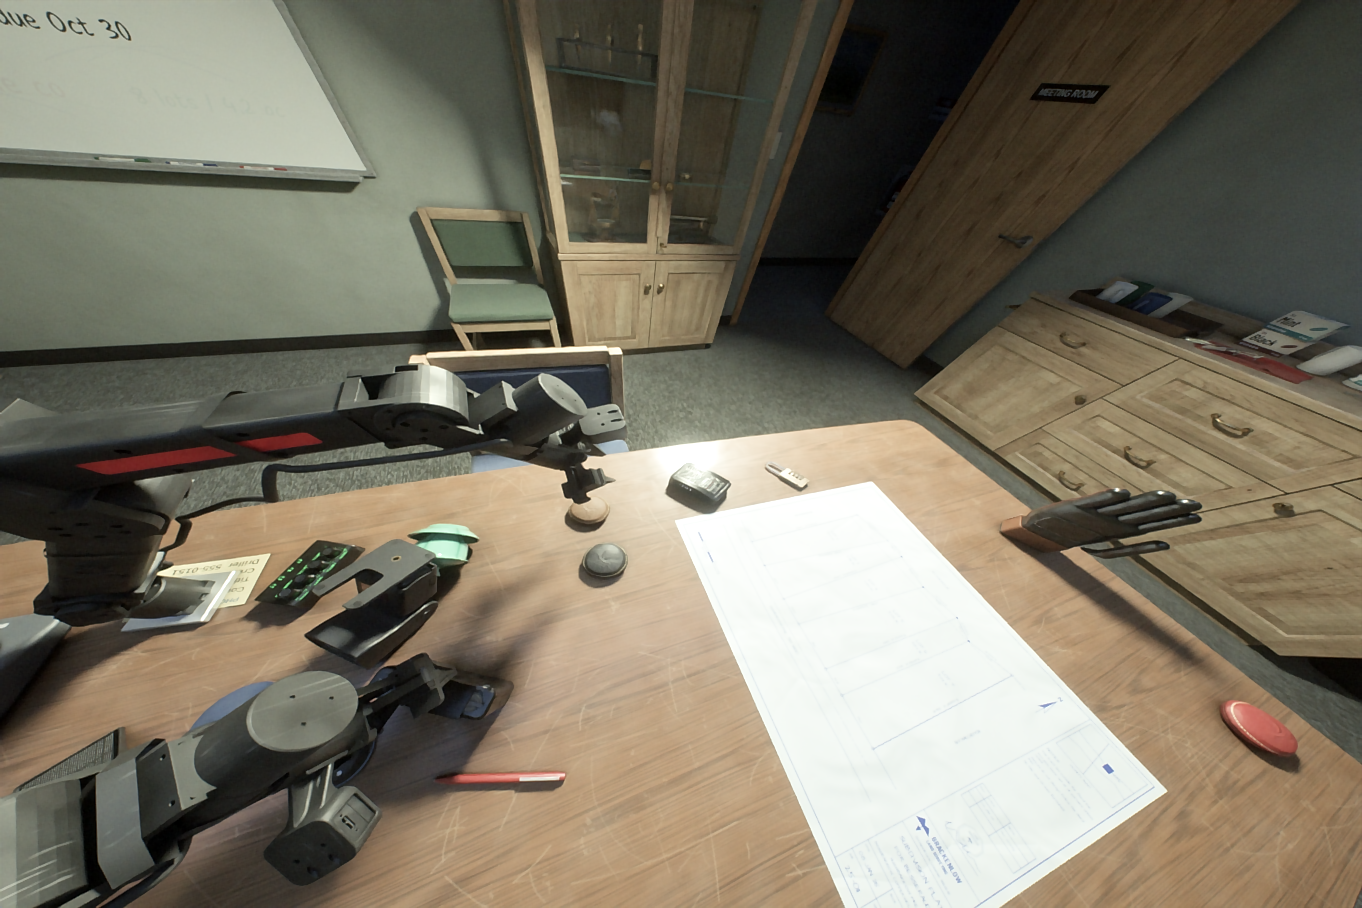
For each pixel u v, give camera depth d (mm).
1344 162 1097
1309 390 1047
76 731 367
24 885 143
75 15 931
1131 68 1303
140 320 1593
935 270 2095
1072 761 437
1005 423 1721
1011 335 1602
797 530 636
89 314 1522
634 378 2059
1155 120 1288
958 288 2012
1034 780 420
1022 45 1533
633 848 350
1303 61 1110
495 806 360
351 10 1044
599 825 359
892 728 441
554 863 338
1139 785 427
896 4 2251
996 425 1757
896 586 578
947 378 1908
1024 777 421
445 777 367
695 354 2323
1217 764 450
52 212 1234
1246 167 1239
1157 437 1292
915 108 2820
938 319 2155
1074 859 377
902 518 680
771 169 1769
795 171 2997
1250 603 1208
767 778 397
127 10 945
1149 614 591
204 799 181
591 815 363
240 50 1046
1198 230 1358
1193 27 1175
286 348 1890
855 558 607
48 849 154
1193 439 1219
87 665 405
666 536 601
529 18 939
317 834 230
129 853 163
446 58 1173
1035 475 1666
